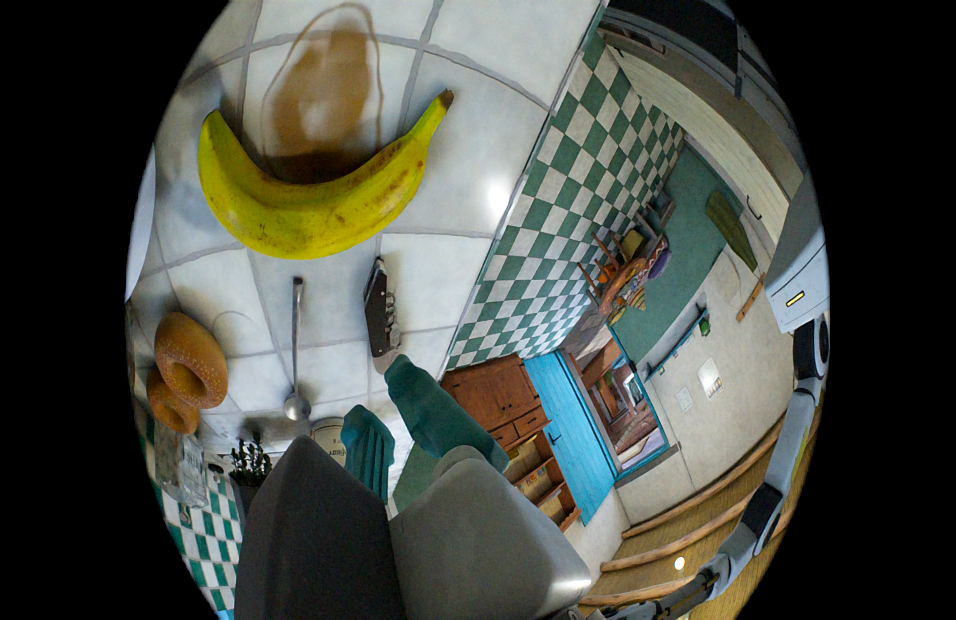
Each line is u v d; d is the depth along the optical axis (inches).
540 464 101.90
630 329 103.55
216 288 3.36
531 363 130.39
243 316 4.52
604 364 247.85
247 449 8.55
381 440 3.98
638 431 329.11
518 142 5.77
